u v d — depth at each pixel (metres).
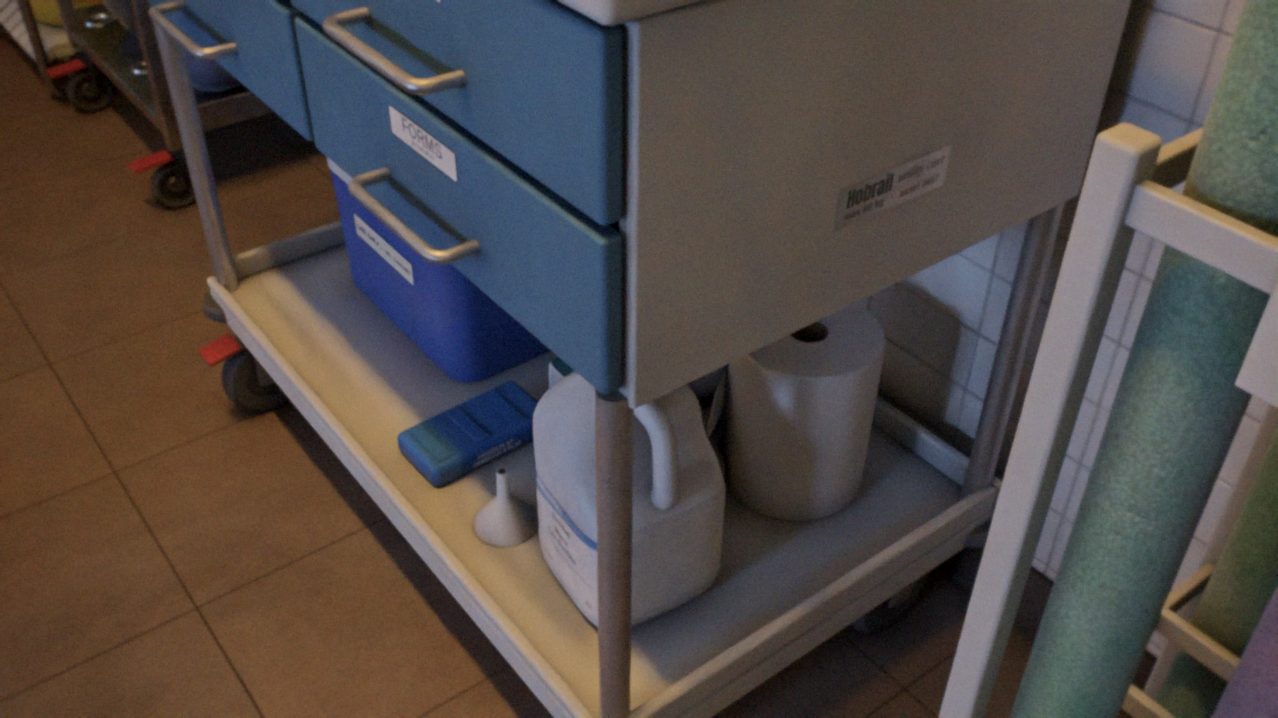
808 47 0.755
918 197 0.918
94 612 1.423
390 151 0.953
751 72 0.734
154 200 2.196
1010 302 1.153
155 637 1.394
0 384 1.763
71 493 1.583
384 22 0.873
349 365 1.503
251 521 1.546
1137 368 0.638
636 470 1.095
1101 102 1.020
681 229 0.766
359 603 1.439
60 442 1.663
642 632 1.170
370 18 0.890
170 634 1.398
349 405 1.440
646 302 0.780
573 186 0.739
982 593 0.760
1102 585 0.713
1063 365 0.638
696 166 0.745
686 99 0.711
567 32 0.680
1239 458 1.092
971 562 1.443
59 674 1.352
